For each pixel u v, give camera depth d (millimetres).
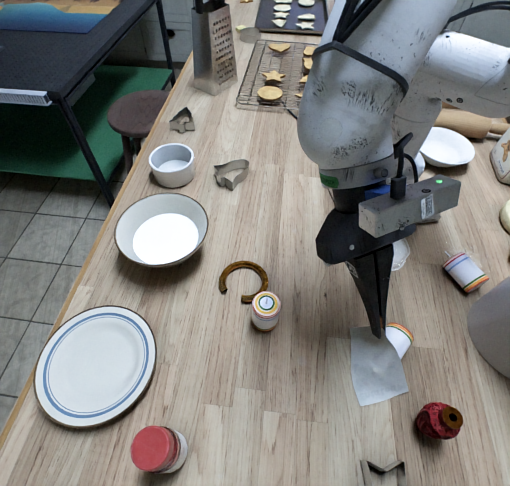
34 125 1923
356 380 429
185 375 434
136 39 2570
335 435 393
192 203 541
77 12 1675
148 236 533
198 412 407
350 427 398
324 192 643
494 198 639
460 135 705
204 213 522
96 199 1874
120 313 469
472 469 371
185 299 502
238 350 456
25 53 1395
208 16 714
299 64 930
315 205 622
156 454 294
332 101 242
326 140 256
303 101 260
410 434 393
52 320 1428
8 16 1646
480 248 565
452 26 2234
